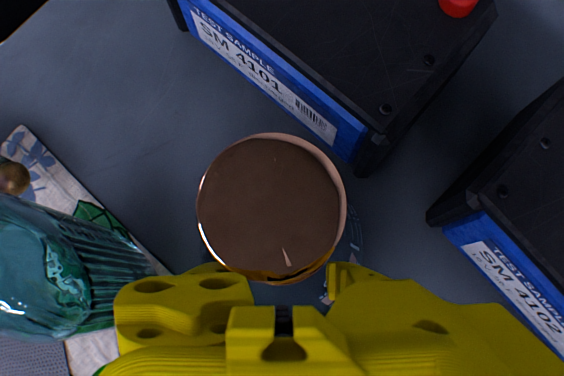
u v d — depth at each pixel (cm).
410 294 7.0
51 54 29.5
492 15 21.7
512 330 7.3
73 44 29.6
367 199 27.4
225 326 6.7
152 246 27.0
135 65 29.2
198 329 6.3
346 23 21.0
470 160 27.7
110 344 25.8
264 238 12.1
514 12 29.7
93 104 28.7
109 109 28.6
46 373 25.2
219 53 27.7
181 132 28.3
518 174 19.6
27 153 28.0
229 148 12.6
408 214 27.2
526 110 25.1
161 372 5.1
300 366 5.1
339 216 12.2
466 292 26.2
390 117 20.1
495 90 28.6
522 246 19.4
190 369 5.1
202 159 27.9
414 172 27.6
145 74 29.0
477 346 6.2
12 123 28.6
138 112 28.6
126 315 6.5
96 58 29.3
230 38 23.9
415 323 6.0
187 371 5.1
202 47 29.3
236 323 5.1
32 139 28.2
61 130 28.4
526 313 24.1
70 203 27.4
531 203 19.3
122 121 28.5
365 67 20.6
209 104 28.6
